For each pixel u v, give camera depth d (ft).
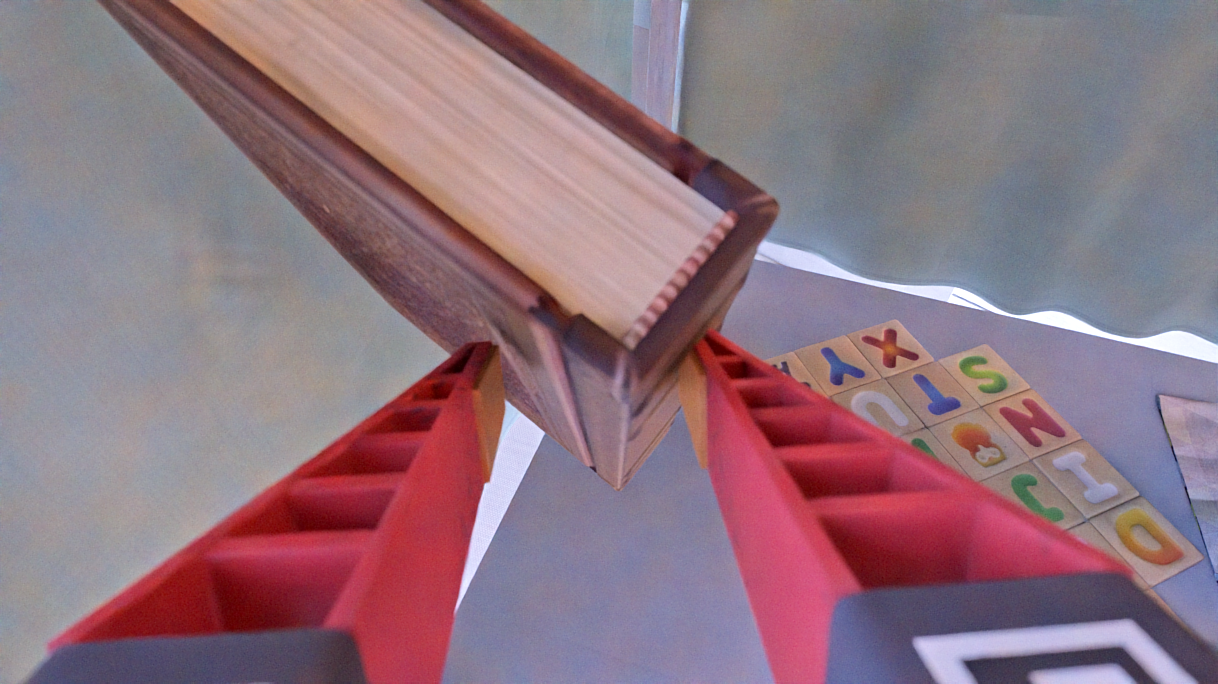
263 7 0.307
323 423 0.915
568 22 1.345
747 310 2.110
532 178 0.283
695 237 0.276
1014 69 1.675
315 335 0.856
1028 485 1.672
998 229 2.000
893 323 2.040
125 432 0.648
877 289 2.181
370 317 0.969
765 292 2.166
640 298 0.269
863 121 1.914
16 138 0.484
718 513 1.641
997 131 1.797
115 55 0.527
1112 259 1.935
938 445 1.744
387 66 0.298
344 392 0.950
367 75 0.297
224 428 0.751
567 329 0.257
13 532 0.581
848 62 1.833
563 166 0.284
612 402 0.294
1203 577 1.537
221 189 0.658
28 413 0.562
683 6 1.798
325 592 0.176
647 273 0.272
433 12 0.305
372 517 0.205
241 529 0.185
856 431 0.221
